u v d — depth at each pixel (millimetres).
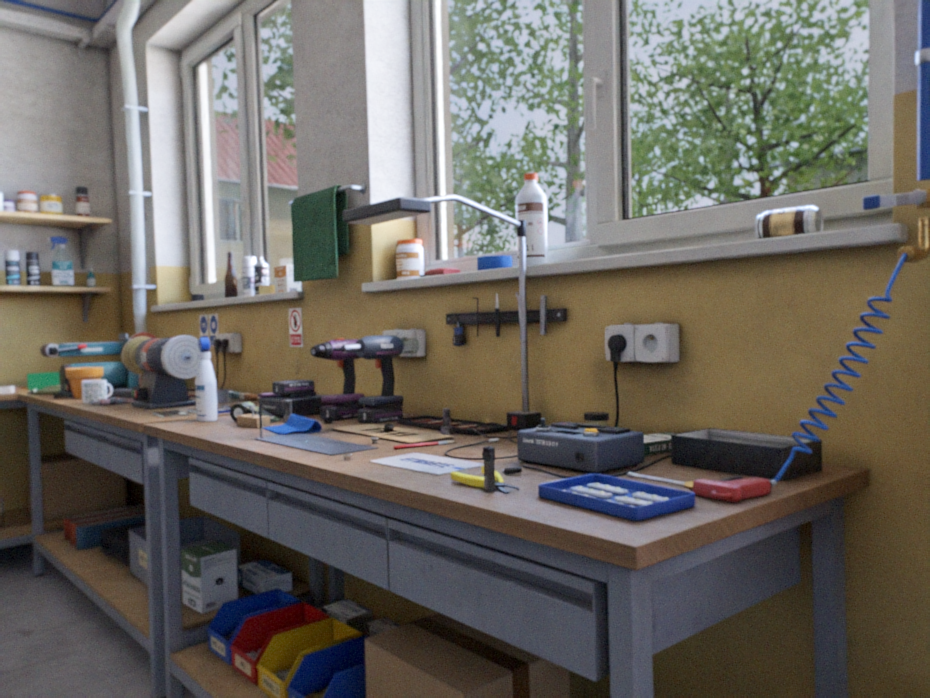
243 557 3187
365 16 2496
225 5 3623
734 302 1531
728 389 1549
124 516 3555
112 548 3247
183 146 4203
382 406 2135
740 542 1117
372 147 2517
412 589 1306
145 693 2444
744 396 1523
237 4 3615
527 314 1956
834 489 1243
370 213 1614
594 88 1939
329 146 2698
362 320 2583
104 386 3049
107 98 4559
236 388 3392
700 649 1627
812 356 1416
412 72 2621
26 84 4288
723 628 1582
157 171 4114
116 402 2925
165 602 2272
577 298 1846
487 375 2108
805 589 1447
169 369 2605
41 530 3665
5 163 4224
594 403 1819
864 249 1340
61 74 4401
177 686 2277
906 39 1279
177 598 2273
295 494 1619
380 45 2534
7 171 4230
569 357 1873
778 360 1466
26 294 4292
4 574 3720
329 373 2766
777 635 1494
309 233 2671
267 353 3143
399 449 1663
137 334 3575
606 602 1012
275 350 3087
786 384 1456
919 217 1273
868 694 1370
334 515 1543
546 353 1932
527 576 1121
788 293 1446
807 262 1416
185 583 2652
